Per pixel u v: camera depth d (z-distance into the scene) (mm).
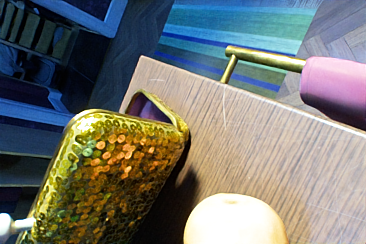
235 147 219
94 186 170
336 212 156
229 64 333
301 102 1068
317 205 165
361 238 146
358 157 154
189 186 248
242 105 223
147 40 2095
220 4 1551
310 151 175
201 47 1587
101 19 2463
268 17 1274
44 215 162
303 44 1116
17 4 2433
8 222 153
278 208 182
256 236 138
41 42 3212
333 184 161
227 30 1458
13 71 3099
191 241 153
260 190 195
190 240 155
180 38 1766
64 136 155
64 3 2194
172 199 261
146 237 277
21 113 2315
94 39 2972
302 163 177
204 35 1591
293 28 1162
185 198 248
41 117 2438
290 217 175
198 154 248
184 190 251
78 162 153
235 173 214
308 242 164
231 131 225
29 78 3502
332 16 1050
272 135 197
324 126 172
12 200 1971
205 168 238
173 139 202
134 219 224
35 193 2690
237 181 211
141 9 2286
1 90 2824
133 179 193
